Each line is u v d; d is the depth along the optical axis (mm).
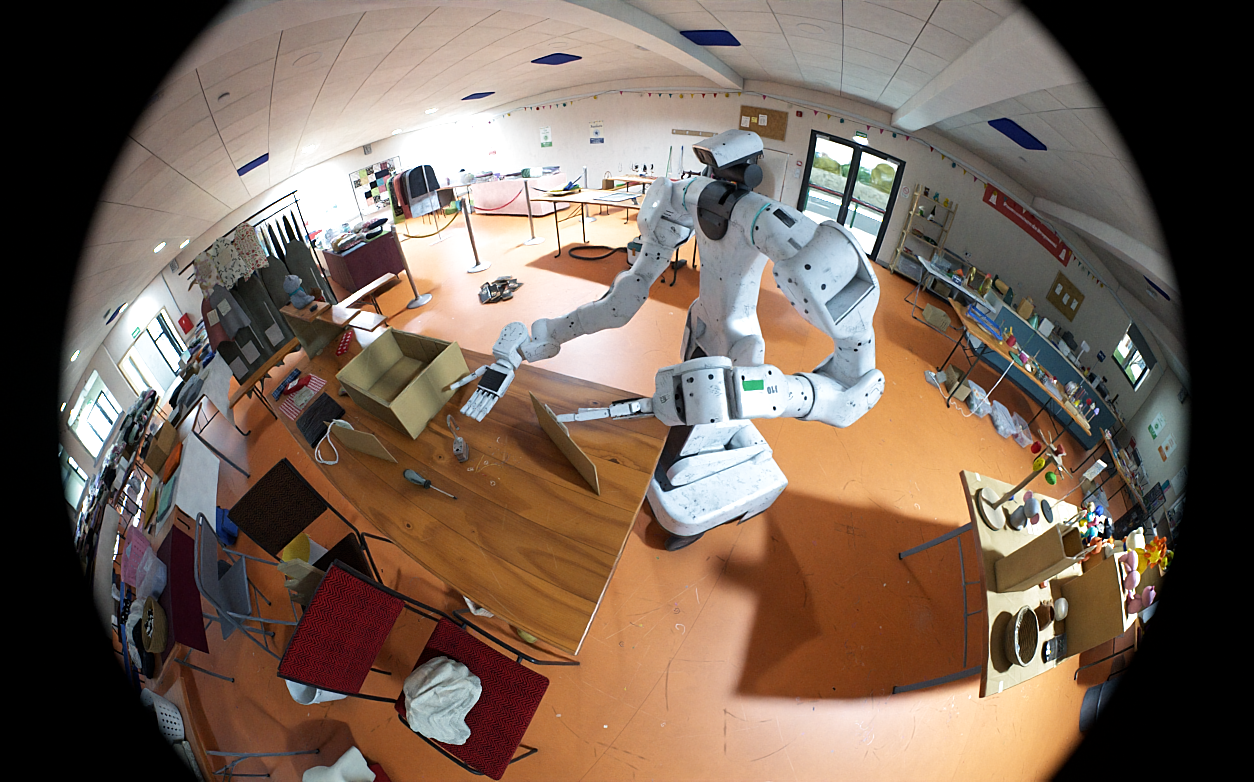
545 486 732
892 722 591
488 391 815
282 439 1674
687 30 1734
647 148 5356
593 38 2047
